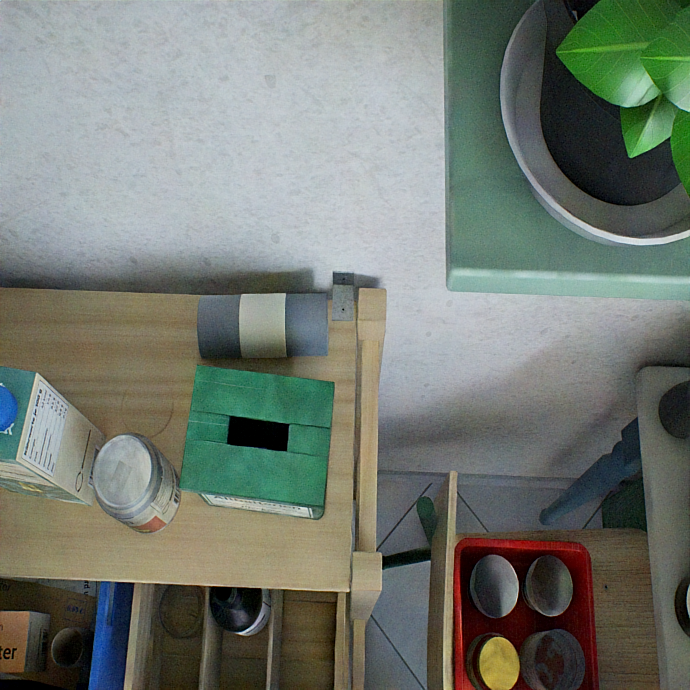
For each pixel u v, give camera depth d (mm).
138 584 1075
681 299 386
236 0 488
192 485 680
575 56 242
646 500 964
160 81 560
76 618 1125
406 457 1543
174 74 552
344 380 815
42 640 1094
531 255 373
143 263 822
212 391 705
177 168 659
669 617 907
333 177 661
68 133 621
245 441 793
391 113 581
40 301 842
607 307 873
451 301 876
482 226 378
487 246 374
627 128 272
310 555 763
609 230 371
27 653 1043
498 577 1116
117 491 669
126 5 495
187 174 667
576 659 1103
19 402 612
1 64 550
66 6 498
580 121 331
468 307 888
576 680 1084
